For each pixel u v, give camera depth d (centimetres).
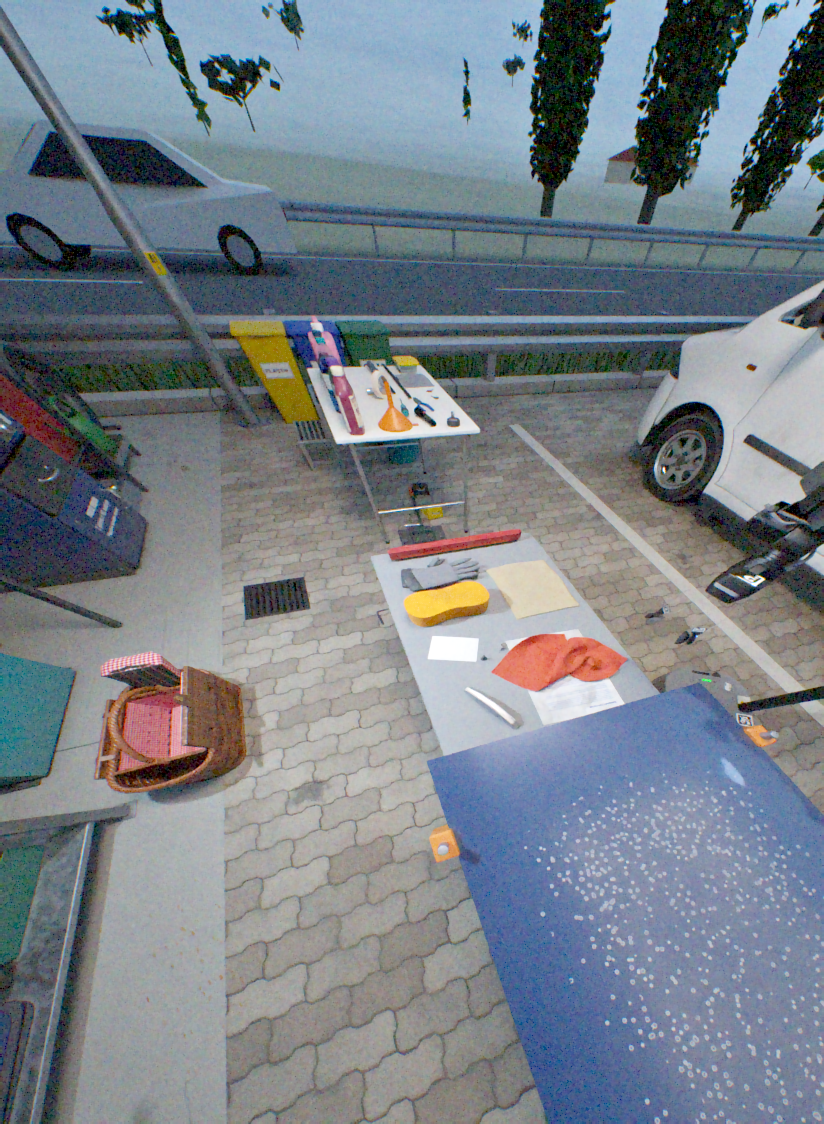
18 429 129.7
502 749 49.8
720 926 38.3
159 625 147.9
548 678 74.5
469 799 45.4
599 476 245.1
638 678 79.2
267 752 119.2
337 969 88.4
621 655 82.8
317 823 107.4
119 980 85.0
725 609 173.5
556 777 47.6
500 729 70.0
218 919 92.7
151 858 99.8
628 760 49.4
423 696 73.5
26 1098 67.3
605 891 39.7
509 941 37.0
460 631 84.3
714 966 36.3
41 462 133.7
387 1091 77.2
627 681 78.6
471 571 94.0
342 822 108.0
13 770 102.1
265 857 101.5
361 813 109.8
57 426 194.1
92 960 86.7
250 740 121.3
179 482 210.9
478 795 45.8
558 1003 34.3
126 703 110.3
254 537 185.0
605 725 52.9
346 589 166.6
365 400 144.7
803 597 182.2
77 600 153.2
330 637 149.4
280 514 198.1
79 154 144.4
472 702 73.2
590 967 35.8
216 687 116.2
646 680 79.1
